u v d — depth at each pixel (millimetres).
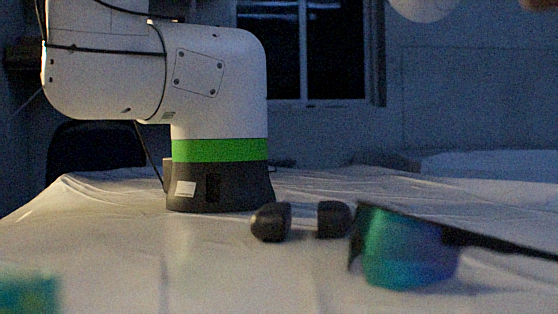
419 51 3273
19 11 2728
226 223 711
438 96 3301
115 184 1347
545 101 3434
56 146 2239
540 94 3426
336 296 378
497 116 3375
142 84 747
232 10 3189
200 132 817
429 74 3288
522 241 548
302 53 3269
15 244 583
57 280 146
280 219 570
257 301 371
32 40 2693
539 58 3419
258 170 844
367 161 2936
